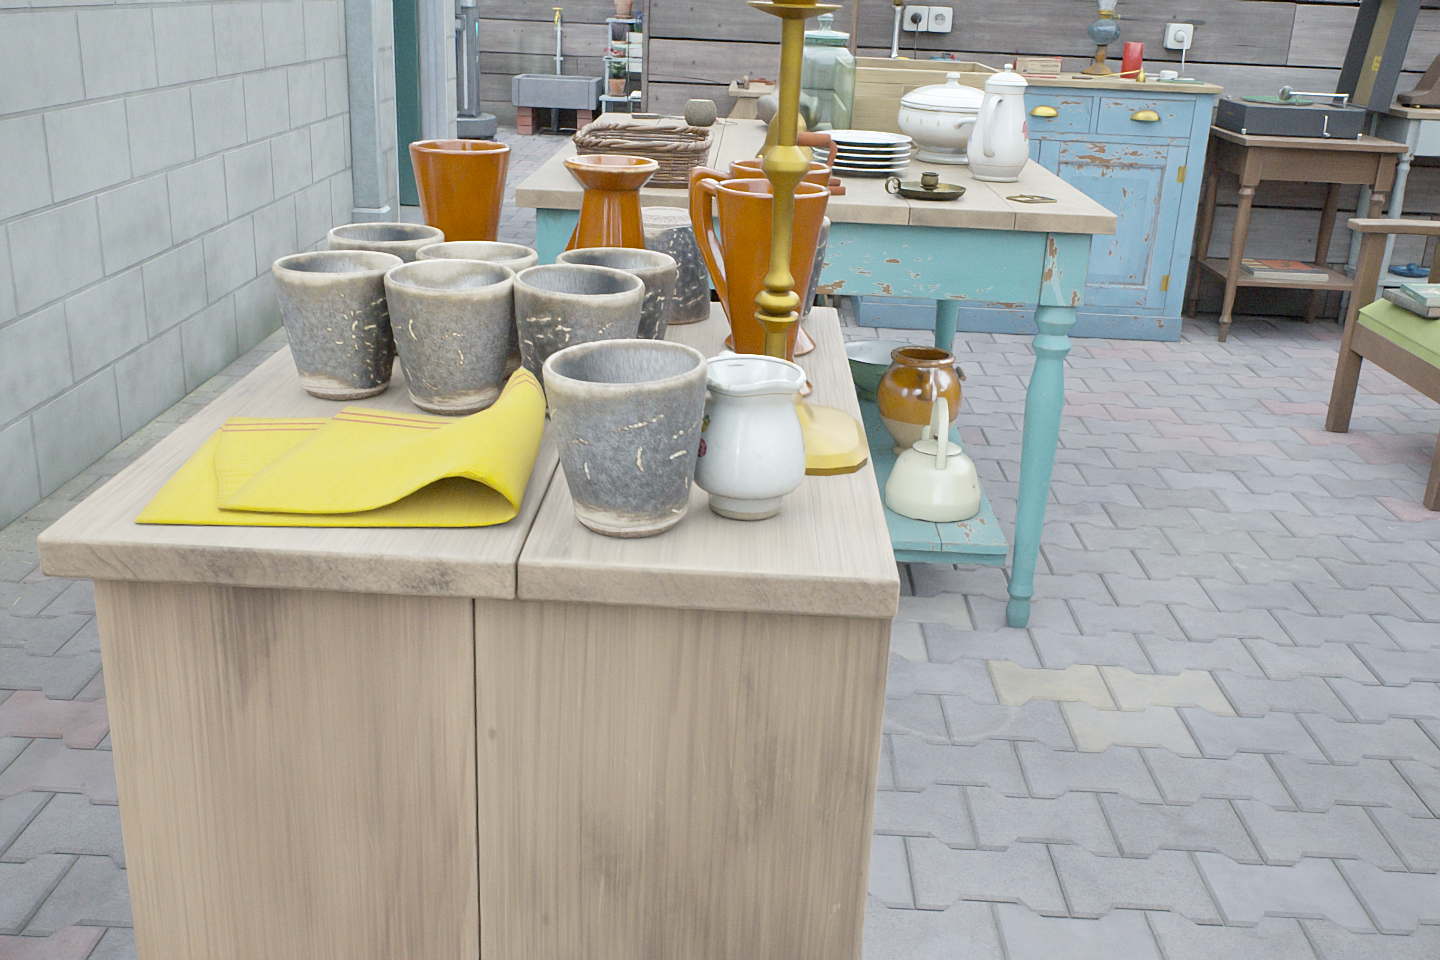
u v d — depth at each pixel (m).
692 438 0.719
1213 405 4.101
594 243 1.055
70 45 3.023
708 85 5.050
